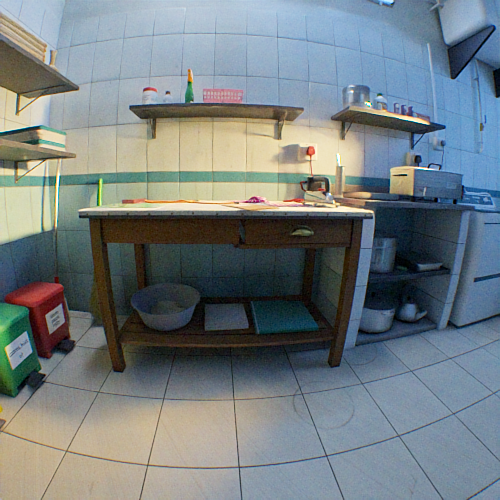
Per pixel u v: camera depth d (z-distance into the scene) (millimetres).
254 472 550
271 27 1281
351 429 676
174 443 646
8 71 729
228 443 660
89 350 1098
